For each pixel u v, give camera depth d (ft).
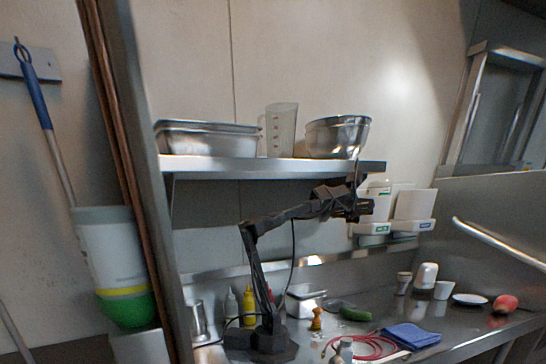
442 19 3.702
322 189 2.746
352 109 3.705
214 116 3.053
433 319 3.986
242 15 2.778
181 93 2.839
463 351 3.143
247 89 3.077
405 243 5.266
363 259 4.921
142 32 2.523
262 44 2.956
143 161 1.350
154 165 1.309
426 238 5.191
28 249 2.855
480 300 4.492
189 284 3.702
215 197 3.434
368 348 3.295
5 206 2.635
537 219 3.792
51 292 3.114
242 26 2.816
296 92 3.310
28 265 2.914
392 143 4.215
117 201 3.008
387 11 3.357
